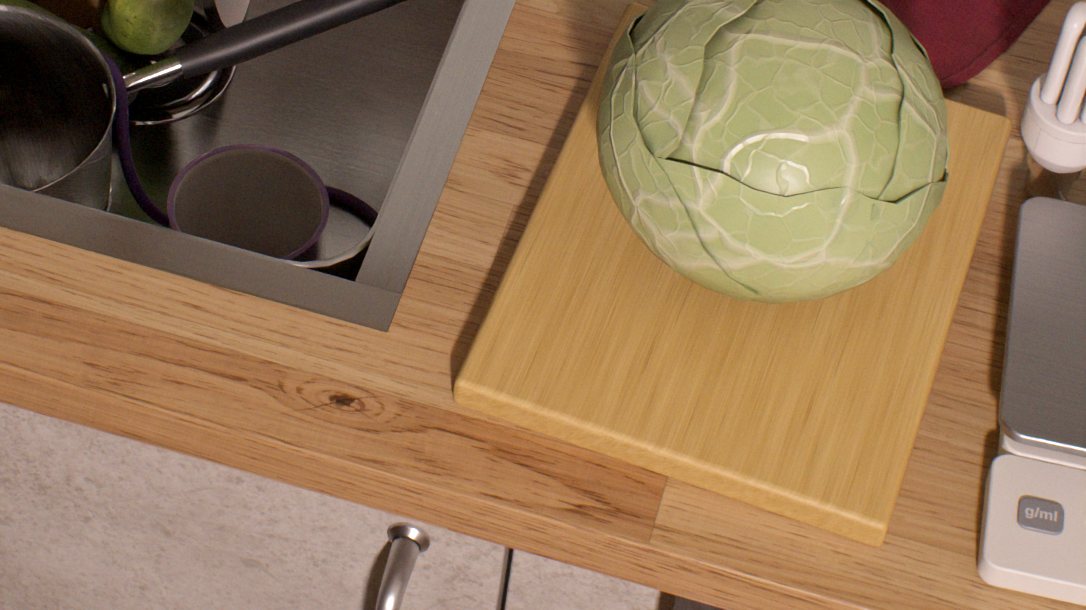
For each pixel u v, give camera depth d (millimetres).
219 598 1400
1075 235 1327
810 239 1217
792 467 1234
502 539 1250
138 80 1549
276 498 1324
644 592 1291
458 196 1353
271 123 1620
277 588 1378
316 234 1445
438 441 1254
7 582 1448
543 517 1230
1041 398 1260
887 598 1212
